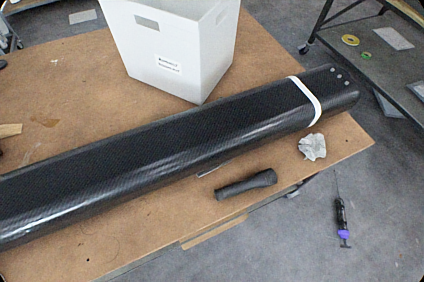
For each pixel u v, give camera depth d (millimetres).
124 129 814
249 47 1103
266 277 1335
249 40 1136
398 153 1840
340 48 2103
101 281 1041
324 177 1705
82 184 543
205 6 860
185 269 1348
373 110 2097
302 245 1438
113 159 583
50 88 920
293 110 693
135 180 565
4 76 957
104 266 575
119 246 602
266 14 2999
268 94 725
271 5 3143
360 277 1342
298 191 1510
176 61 733
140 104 881
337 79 776
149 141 616
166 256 1384
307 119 715
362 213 1559
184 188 698
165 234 623
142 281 1307
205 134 633
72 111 855
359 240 1460
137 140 617
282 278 1334
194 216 652
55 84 933
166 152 599
